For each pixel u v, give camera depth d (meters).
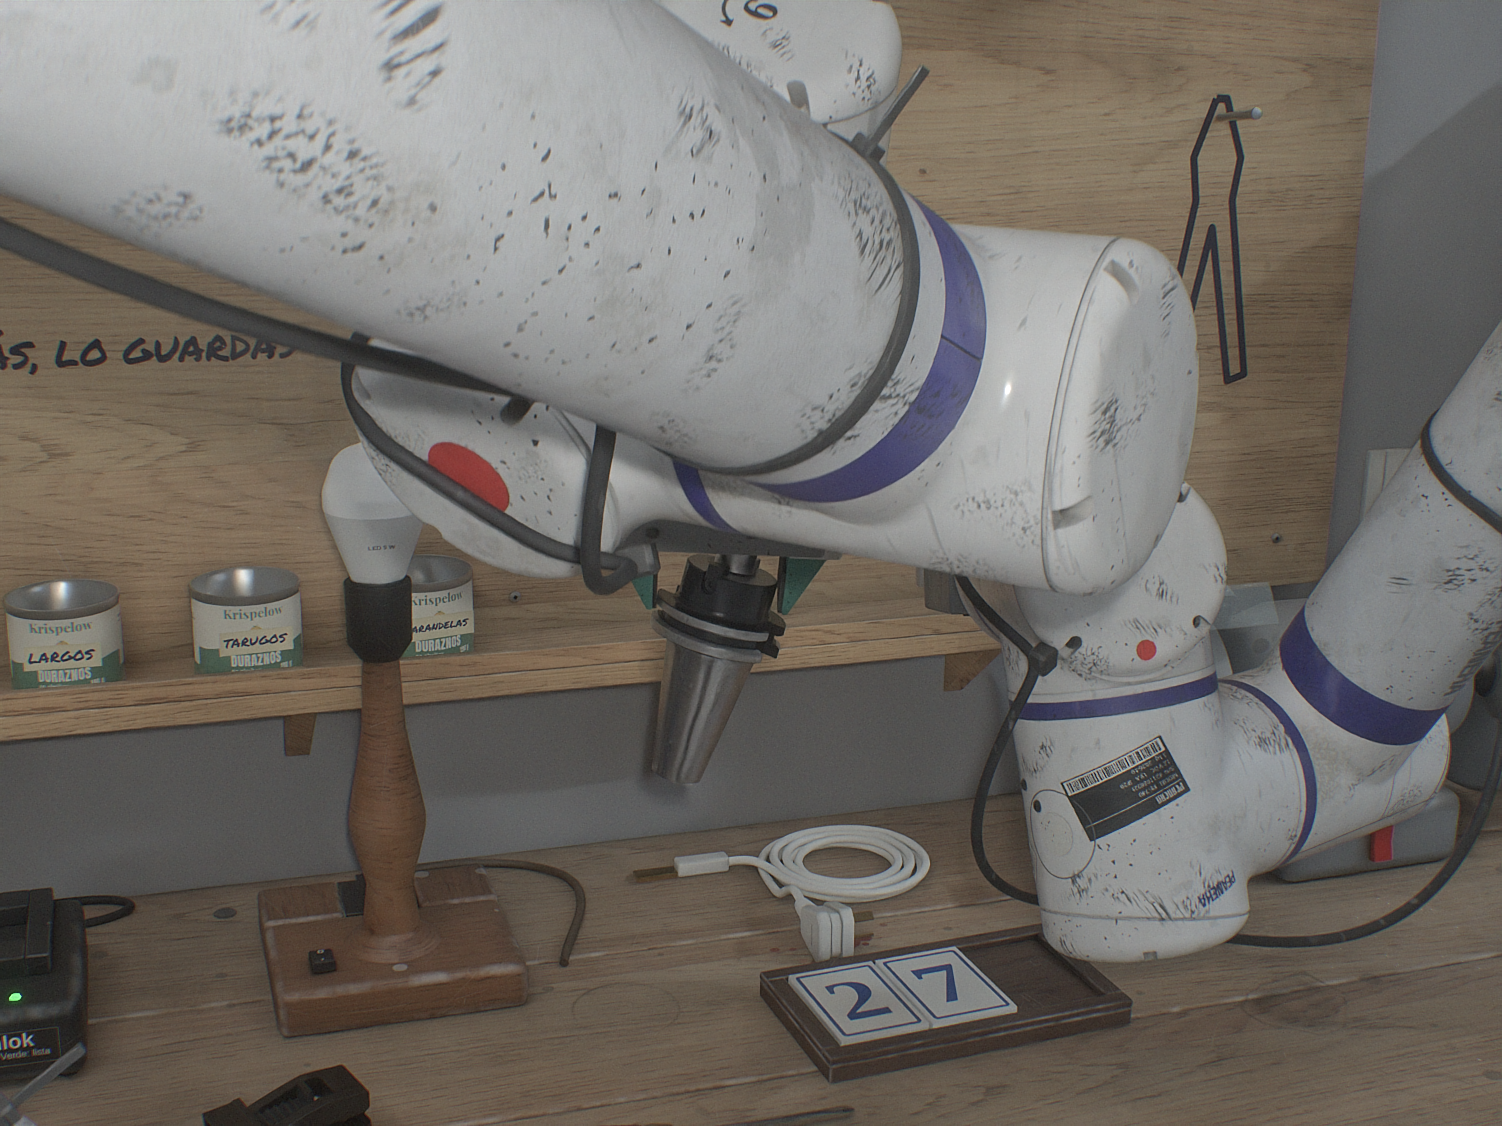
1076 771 0.877
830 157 0.420
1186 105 1.354
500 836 1.370
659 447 0.449
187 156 0.279
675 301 0.375
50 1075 0.463
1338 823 0.943
